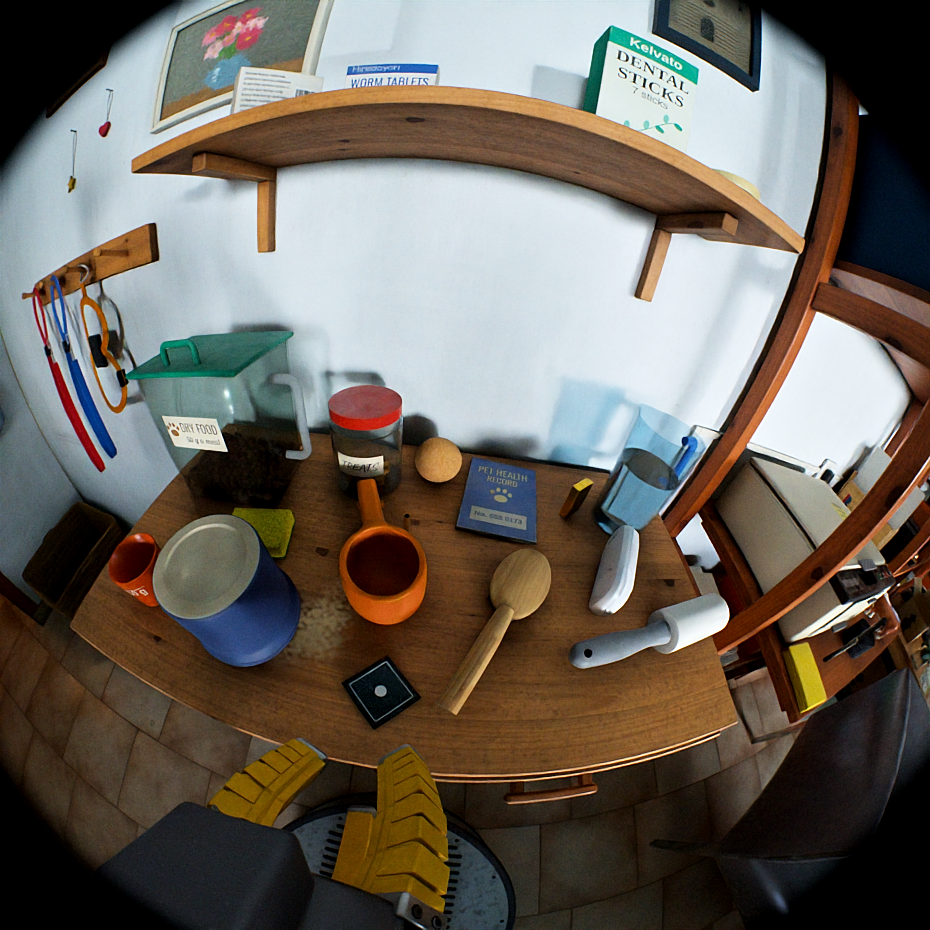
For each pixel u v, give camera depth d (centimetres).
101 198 17.0
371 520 29.0
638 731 20.3
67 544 64.7
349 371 43.9
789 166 14.3
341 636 25.5
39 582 46.2
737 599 63.1
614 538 34.8
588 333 38.4
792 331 28.0
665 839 39.4
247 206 26.4
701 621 25.2
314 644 24.2
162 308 34.3
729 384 40.3
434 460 40.1
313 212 28.5
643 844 39.9
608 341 38.9
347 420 31.8
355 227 30.3
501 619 25.8
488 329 39.3
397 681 22.8
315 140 17.1
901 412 32.2
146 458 58.0
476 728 20.8
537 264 33.0
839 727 25.8
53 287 21.1
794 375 36.4
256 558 18.7
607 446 50.7
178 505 32.4
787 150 12.7
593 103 13.5
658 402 44.3
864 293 16.8
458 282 35.2
